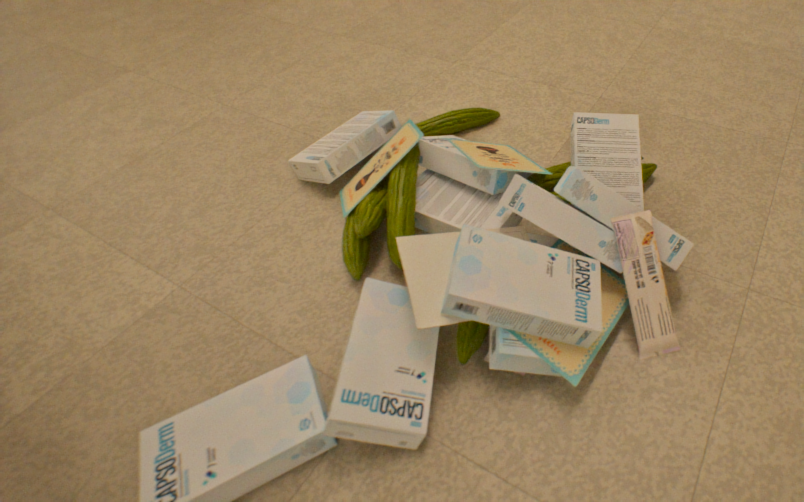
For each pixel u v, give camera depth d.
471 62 1.046
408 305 0.555
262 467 0.454
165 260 0.681
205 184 0.796
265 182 0.793
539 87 0.962
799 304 0.584
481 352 0.559
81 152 0.876
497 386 0.529
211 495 0.441
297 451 0.467
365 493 0.459
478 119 0.859
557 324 0.497
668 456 0.470
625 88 0.945
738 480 0.452
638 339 0.543
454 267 0.501
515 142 0.839
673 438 0.482
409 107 0.932
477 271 0.505
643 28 1.124
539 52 1.064
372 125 0.789
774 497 0.441
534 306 0.497
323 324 0.595
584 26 1.144
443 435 0.494
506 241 0.543
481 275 0.504
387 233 0.637
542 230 0.691
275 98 0.979
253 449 0.459
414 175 0.684
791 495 0.442
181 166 0.834
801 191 0.721
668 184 0.746
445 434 0.495
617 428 0.491
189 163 0.839
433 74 1.017
